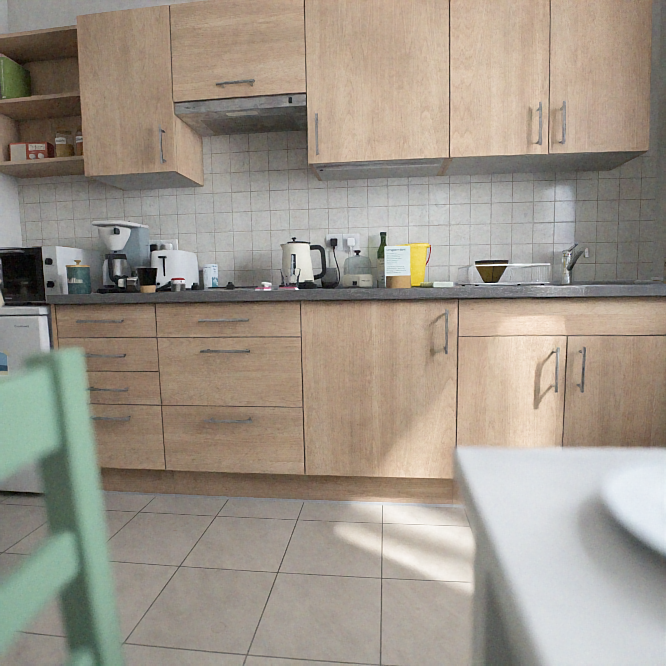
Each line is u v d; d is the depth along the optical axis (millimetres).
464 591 1326
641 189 2091
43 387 310
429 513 1793
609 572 258
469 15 1794
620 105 1770
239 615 1244
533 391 1689
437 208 2204
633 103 1764
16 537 1645
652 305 1607
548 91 1794
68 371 329
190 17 1916
